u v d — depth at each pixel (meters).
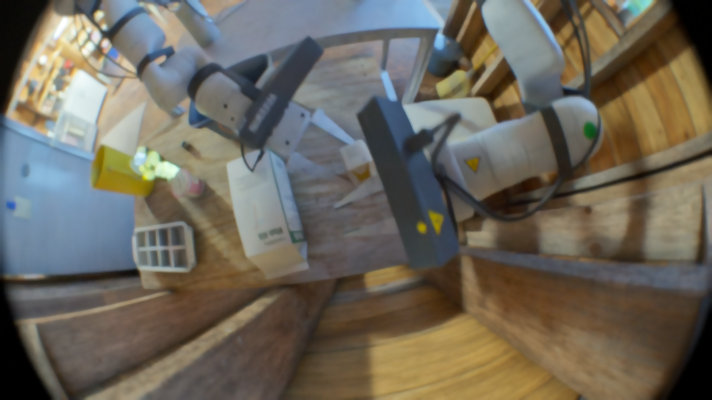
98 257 0.544
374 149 0.148
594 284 0.097
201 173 0.462
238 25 0.508
